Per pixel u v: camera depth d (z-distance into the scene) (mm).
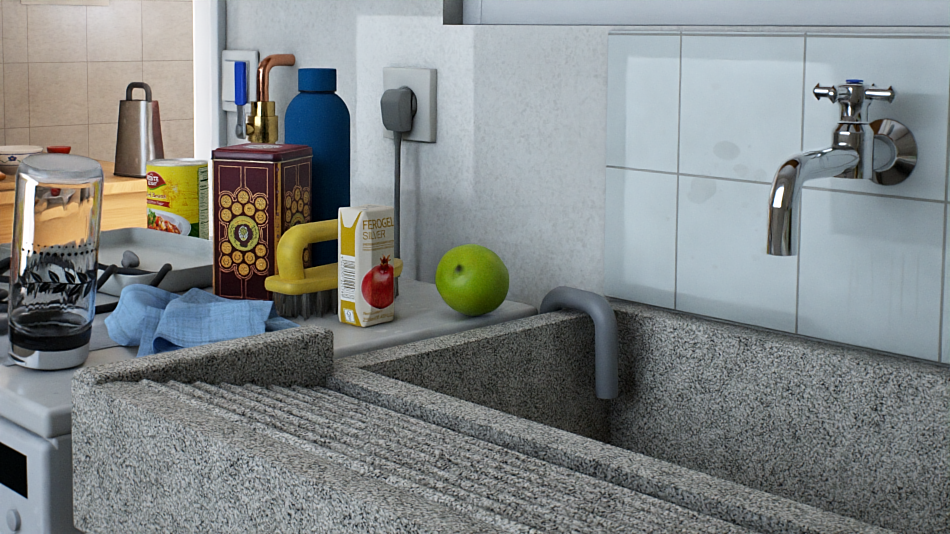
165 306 1172
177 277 1293
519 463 796
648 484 775
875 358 1057
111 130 4212
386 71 1494
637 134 1242
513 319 1225
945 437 1005
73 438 879
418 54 1468
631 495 757
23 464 921
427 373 1074
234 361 939
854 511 1065
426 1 1454
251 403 854
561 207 1324
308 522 689
